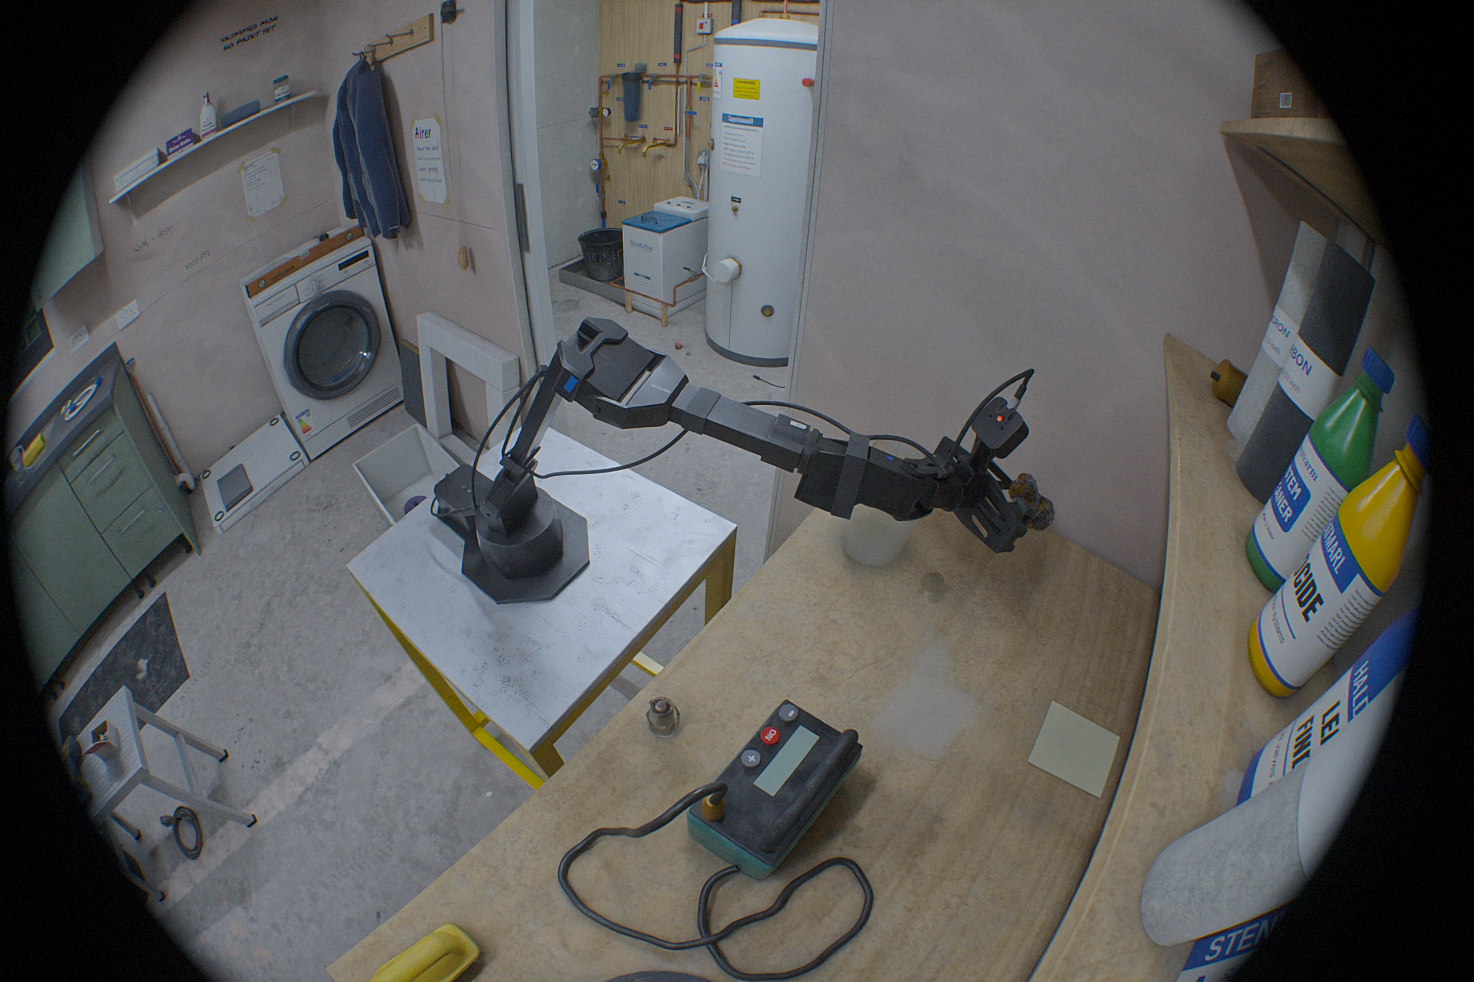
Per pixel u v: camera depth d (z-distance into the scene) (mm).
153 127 959
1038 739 583
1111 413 695
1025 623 716
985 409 543
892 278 826
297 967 697
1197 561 283
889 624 722
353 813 1137
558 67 2685
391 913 944
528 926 423
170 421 1752
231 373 2006
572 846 500
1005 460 866
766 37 1666
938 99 606
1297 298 274
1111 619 711
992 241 687
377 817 1148
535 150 1234
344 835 1079
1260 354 347
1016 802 527
